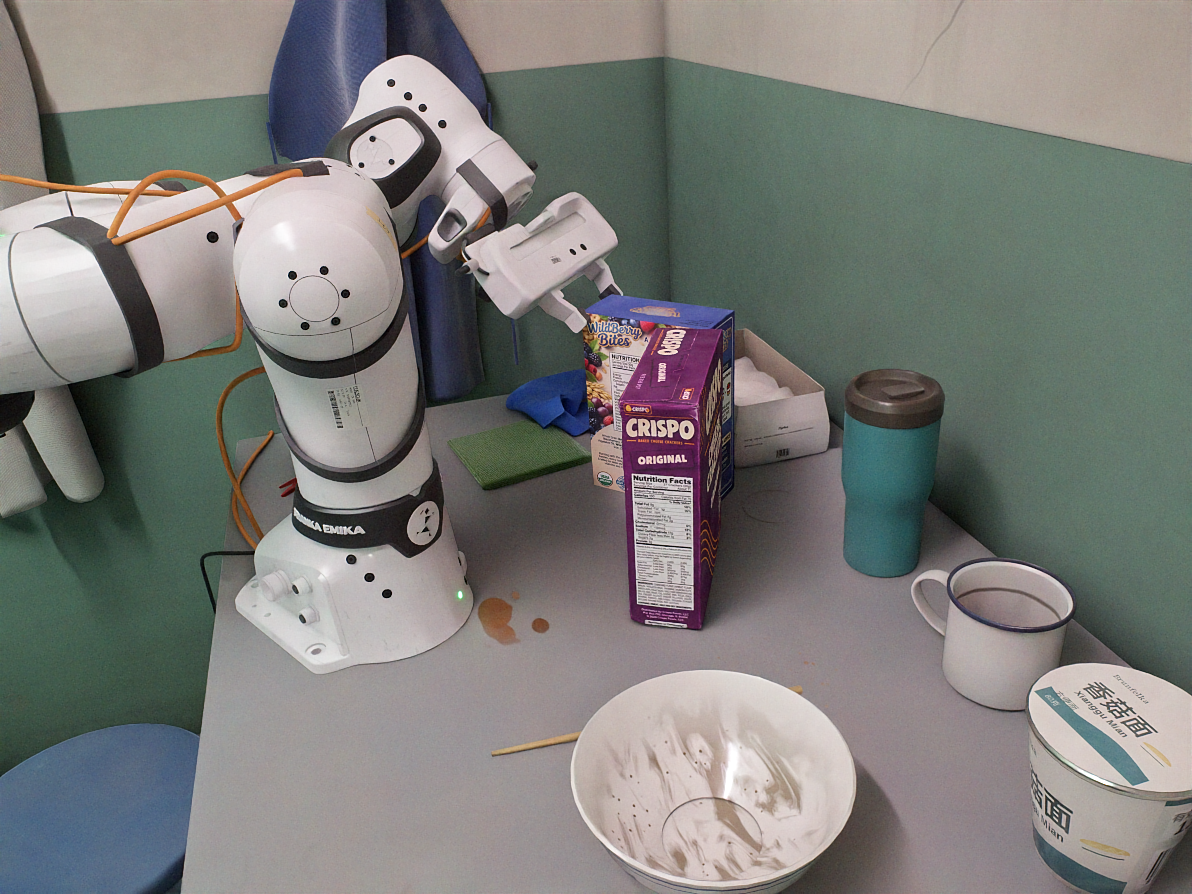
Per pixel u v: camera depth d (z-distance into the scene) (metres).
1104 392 0.721
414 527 0.764
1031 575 0.724
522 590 0.871
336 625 0.774
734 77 1.253
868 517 0.831
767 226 1.238
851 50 0.976
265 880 0.606
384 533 0.752
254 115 1.362
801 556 0.892
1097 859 0.538
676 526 0.759
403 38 1.304
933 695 0.718
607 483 1.025
